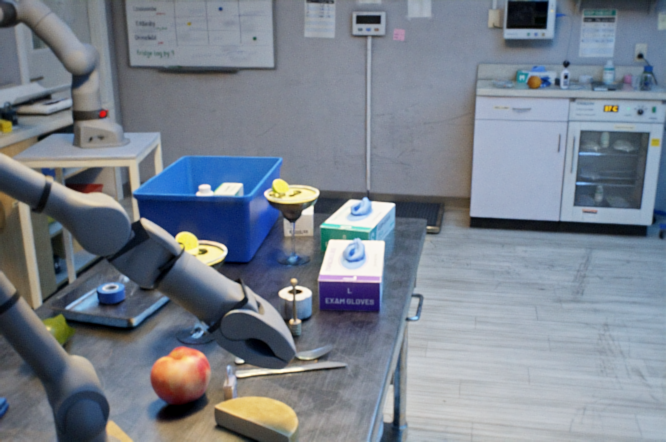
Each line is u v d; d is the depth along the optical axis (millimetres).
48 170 3637
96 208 881
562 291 3826
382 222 1881
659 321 3479
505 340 3309
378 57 5002
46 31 2737
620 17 4636
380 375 1249
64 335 1302
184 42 5215
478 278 4003
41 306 1525
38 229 3474
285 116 5253
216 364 1288
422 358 3157
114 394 1195
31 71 4482
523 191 4618
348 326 1428
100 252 897
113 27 5299
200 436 1082
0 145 3140
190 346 1353
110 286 1557
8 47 4128
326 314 1480
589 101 4378
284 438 1040
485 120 4531
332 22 4988
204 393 1197
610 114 4377
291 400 1175
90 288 1585
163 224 1740
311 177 5354
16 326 884
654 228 4786
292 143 5304
